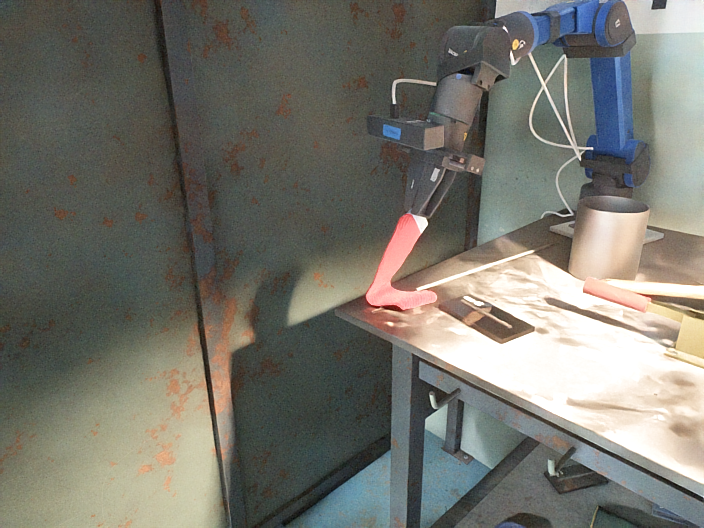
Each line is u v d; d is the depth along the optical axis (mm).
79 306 751
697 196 1017
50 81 653
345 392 1224
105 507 866
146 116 745
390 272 759
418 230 745
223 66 804
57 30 644
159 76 743
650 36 1002
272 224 949
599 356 625
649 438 494
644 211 809
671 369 598
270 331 1013
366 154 1066
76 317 752
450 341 662
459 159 681
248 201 900
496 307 729
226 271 907
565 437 613
